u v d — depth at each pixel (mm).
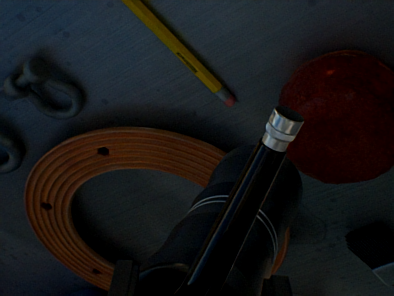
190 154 531
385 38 451
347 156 449
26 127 570
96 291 724
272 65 482
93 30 487
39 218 626
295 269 645
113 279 181
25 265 720
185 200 602
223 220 161
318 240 609
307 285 660
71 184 580
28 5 481
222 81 500
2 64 525
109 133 532
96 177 600
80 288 733
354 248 584
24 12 486
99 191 613
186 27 472
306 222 595
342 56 449
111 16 476
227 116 523
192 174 546
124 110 537
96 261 658
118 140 536
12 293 765
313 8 444
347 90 425
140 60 499
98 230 654
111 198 617
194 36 476
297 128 149
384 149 441
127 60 501
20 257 711
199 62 485
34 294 759
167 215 621
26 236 682
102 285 688
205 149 524
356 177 464
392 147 440
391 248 576
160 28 466
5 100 552
